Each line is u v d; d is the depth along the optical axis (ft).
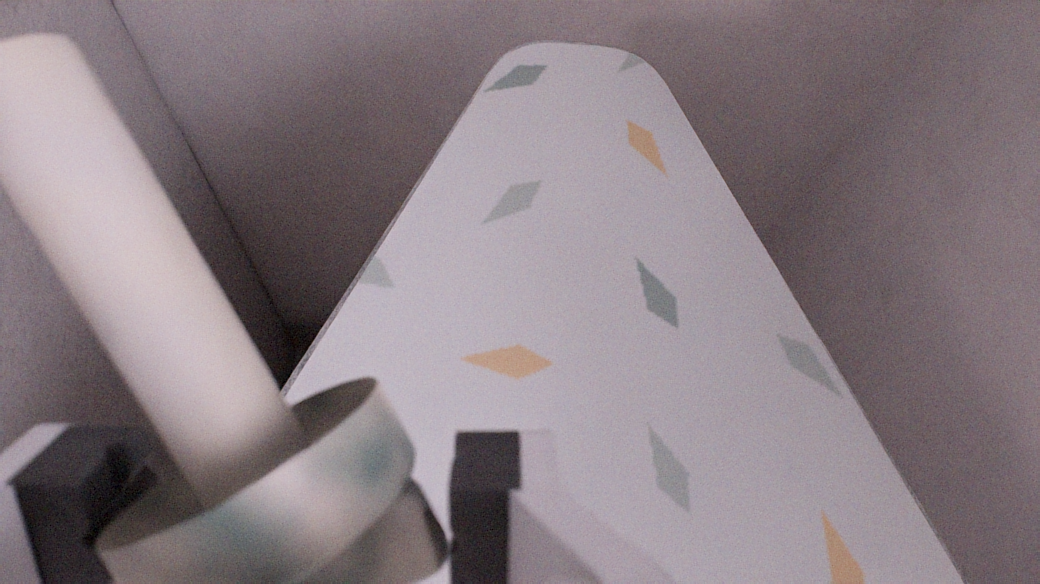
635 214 1.165
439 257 1.101
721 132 2.279
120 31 1.894
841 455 1.017
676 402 1.031
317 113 2.247
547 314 1.074
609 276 1.111
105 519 0.324
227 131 2.340
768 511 0.974
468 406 1.002
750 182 2.522
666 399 1.031
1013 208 1.531
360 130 2.317
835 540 0.964
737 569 0.937
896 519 0.984
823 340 2.316
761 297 1.118
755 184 2.532
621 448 0.994
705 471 0.990
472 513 0.303
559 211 1.155
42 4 1.556
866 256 2.092
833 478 1.001
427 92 2.146
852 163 2.202
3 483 0.297
